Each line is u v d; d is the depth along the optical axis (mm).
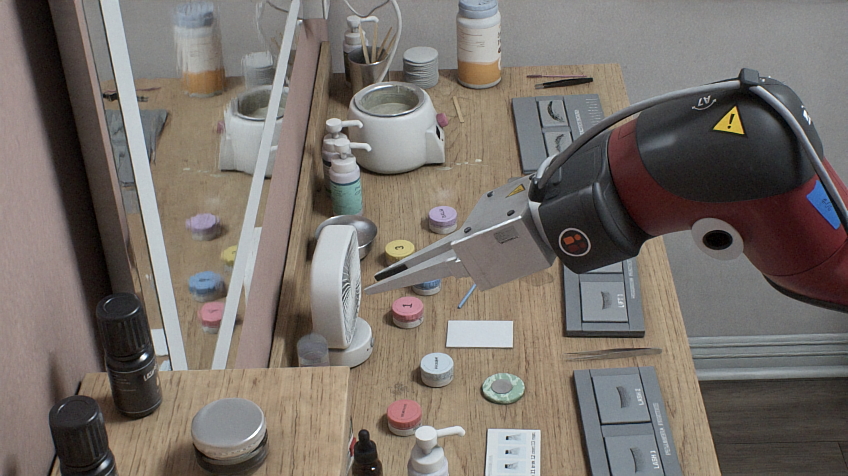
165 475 711
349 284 1541
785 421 2642
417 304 1658
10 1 684
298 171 1857
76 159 792
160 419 748
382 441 1489
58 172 756
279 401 756
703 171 864
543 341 1623
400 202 1895
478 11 2090
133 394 737
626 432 1468
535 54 2360
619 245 895
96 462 657
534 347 1615
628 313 1643
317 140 1967
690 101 881
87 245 810
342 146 1798
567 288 1691
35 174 716
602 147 919
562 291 1706
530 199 932
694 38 2340
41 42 733
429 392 1554
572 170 927
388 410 1497
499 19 2118
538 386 1555
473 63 2138
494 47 2130
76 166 792
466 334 1636
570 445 1471
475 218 994
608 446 1446
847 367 2745
